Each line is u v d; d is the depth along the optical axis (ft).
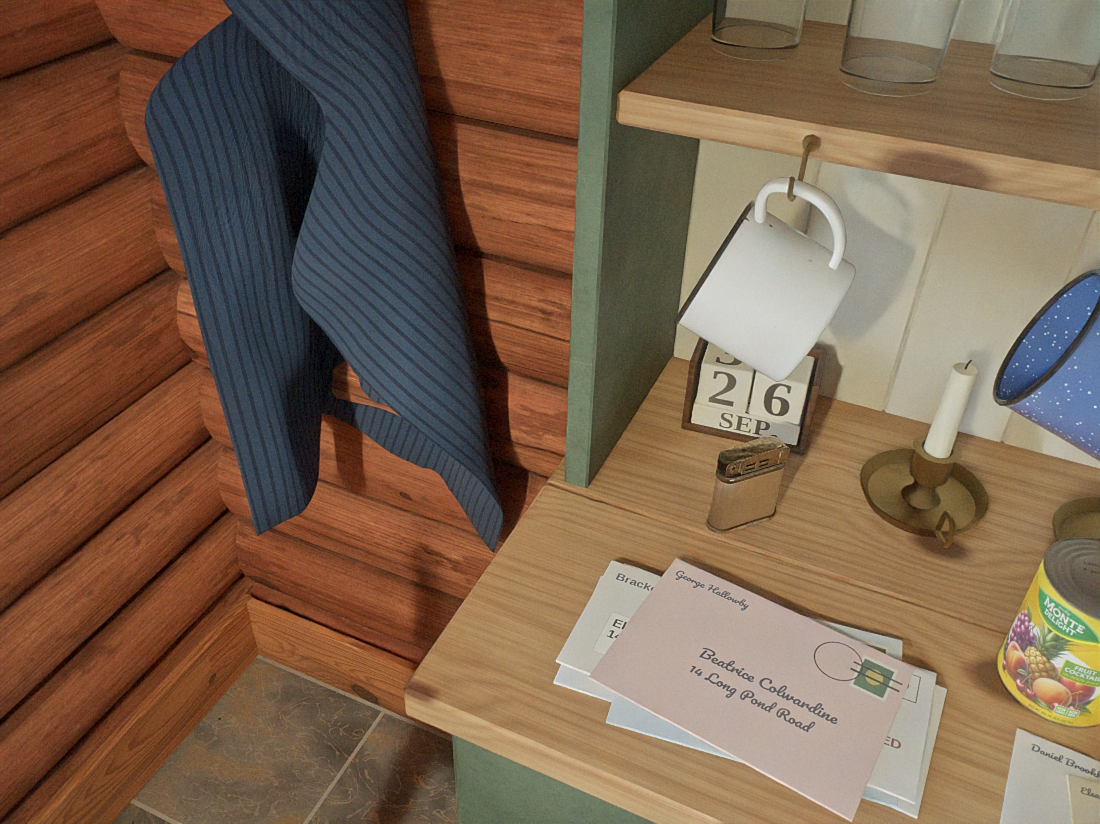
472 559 4.563
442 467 4.257
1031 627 2.111
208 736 5.357
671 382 3.132
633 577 2.425
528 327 3.596
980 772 2.056
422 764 5.241
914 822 1.965
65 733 4.557
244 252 3.206
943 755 2.085
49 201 3.752
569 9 2.904
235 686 5.614
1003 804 1.995
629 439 2.899
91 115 3.762
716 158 2.791
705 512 2.657
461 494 4.195
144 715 4.949
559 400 3.808
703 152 2.798
